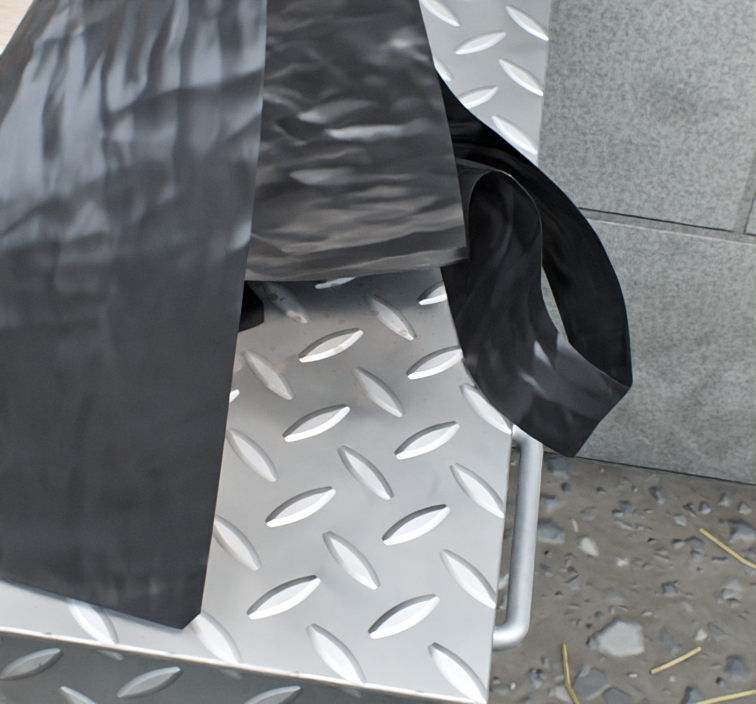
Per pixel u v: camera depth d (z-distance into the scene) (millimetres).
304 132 752
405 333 849
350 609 747
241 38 633
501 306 833
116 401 689
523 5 1017
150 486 702
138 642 727
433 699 725
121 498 707
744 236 1371
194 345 672
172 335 672
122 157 655
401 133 755
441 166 763
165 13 642
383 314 855
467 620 749
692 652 1414
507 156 857
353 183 765
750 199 1350
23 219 670
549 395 809
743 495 1522
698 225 1369
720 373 1455
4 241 674
